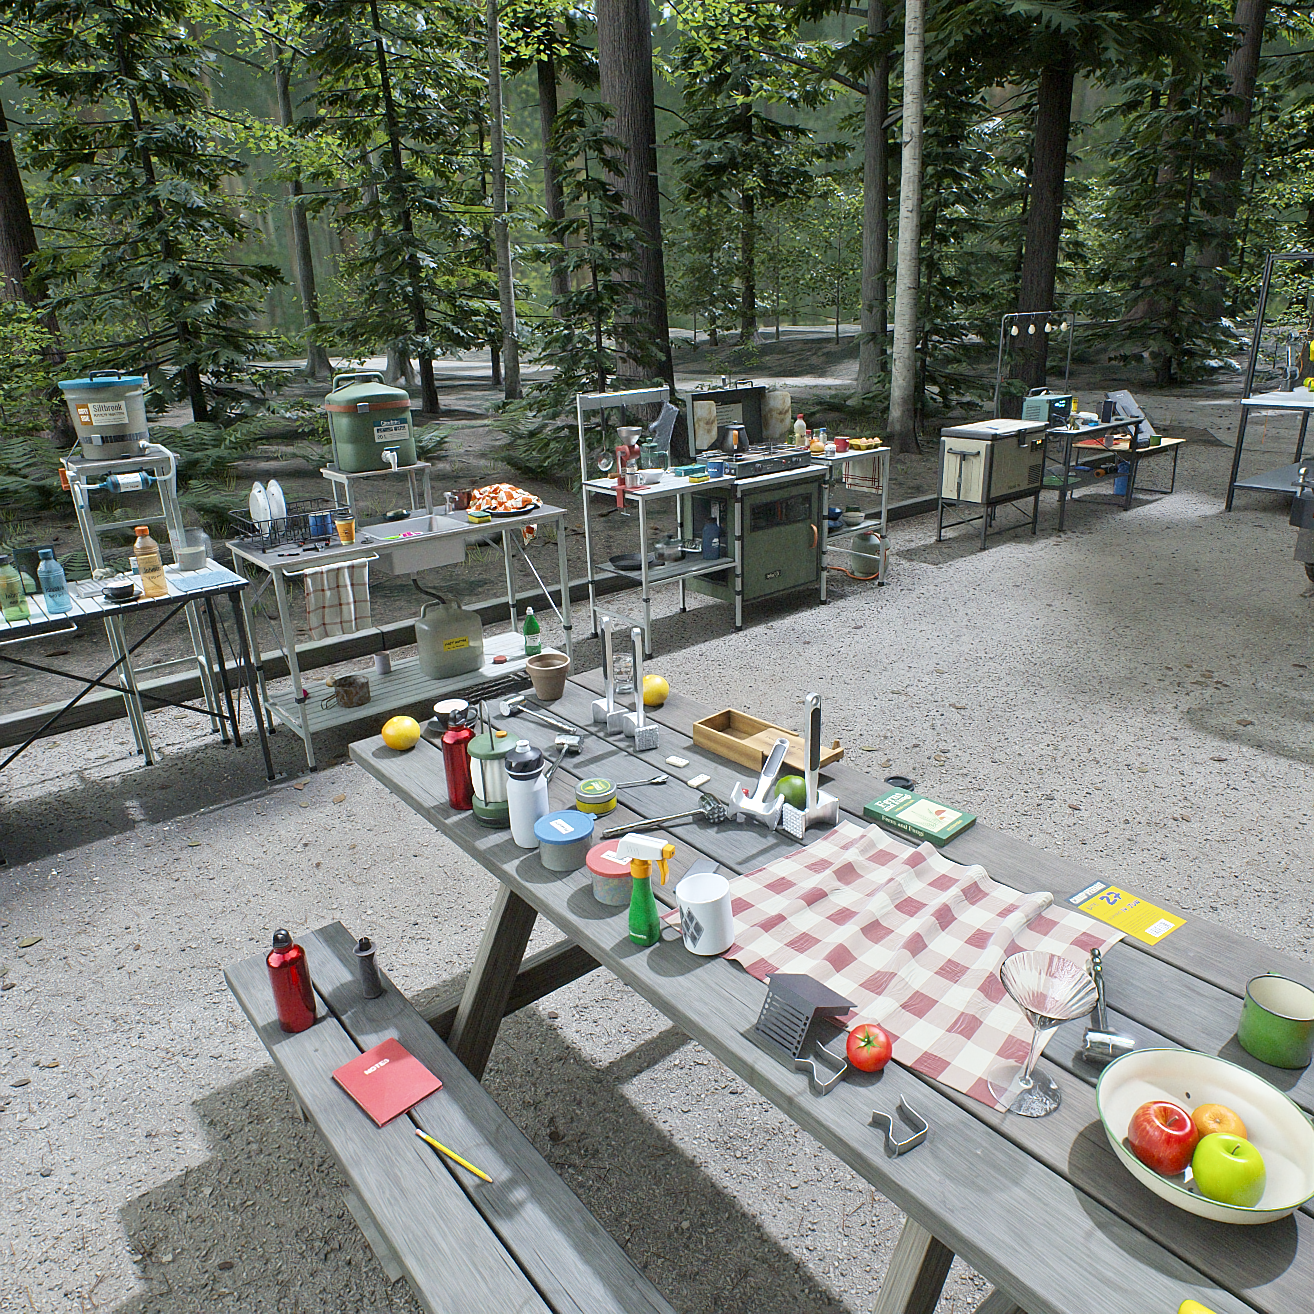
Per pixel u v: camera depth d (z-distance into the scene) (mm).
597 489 4858
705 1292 1764
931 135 10597
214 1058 2364
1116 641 4890
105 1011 2539
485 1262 1358
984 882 1633
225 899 3007
